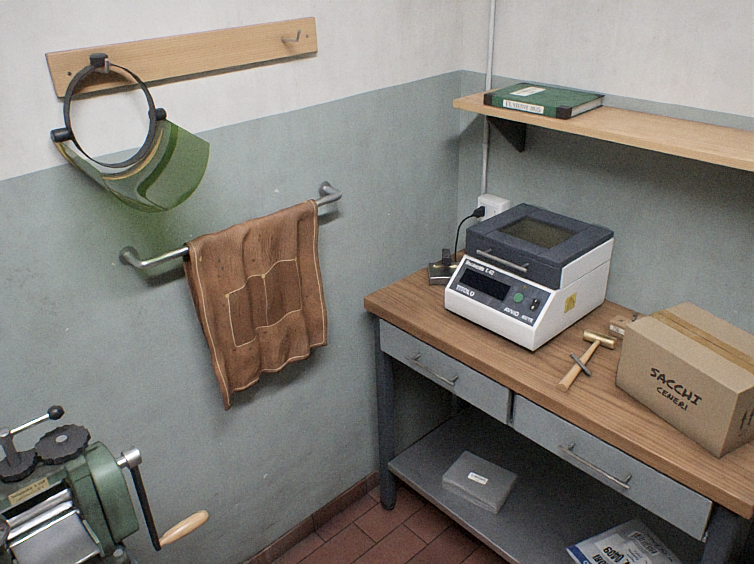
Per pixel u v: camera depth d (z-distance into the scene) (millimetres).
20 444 1416
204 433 1768
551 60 1739
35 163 1242
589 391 1501
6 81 1163
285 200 1685
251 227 1537
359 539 2214
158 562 1814
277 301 1658
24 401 1389
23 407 1392
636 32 1546
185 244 1459
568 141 1788
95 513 1157
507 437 2286
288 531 2161
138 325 1515
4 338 1315
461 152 2095
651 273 1741
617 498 2031
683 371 1324
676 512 1340
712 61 1444
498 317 1671
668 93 1540
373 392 2228
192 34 1348
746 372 1273
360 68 1705
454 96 1994
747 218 1507
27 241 1281
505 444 2256
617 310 1806
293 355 1785
